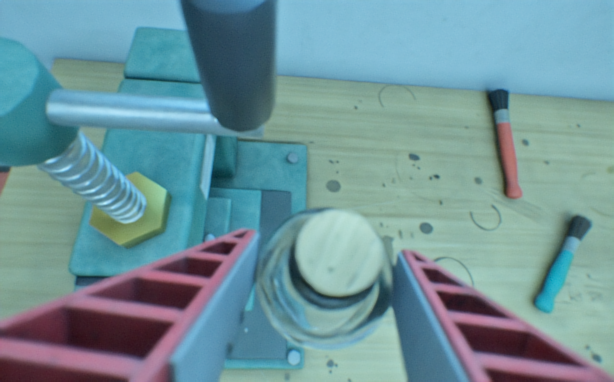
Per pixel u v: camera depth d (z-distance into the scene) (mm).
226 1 66
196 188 234
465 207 482
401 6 425
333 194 470
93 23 456
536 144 538
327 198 467
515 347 61
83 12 440
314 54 503
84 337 55
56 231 416
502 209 487
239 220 322
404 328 78
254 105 94
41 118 106
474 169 508
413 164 501
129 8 434
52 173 136
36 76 102
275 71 93
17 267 396
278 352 362
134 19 449
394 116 532
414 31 461
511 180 488
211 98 94
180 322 51
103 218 202
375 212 466
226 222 294
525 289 444
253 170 449
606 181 523
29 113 102
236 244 86
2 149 106
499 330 60
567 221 489
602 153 543
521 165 519
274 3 72
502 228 475
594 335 429
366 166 493
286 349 365
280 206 427
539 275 453
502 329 60
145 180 214
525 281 448
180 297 65
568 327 430
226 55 75
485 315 69
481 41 475
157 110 109
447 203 482
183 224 219
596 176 525
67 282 395
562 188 510
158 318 52
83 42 488
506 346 61
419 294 71
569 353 54
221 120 101
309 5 426
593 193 512
